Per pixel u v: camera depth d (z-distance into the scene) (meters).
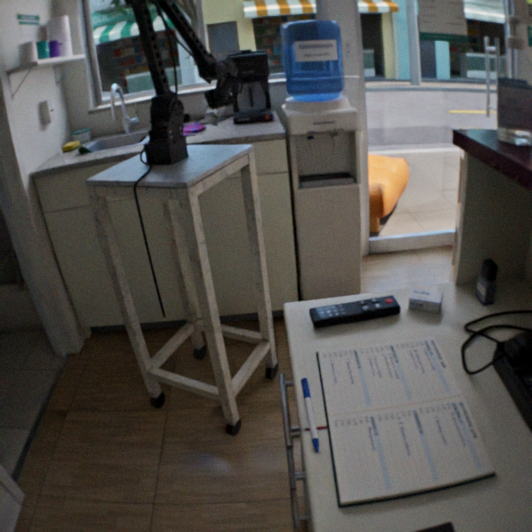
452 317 0.750
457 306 0.777
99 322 2.033
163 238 1.840
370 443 0.524
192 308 1.761
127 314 1.415
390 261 2.478
